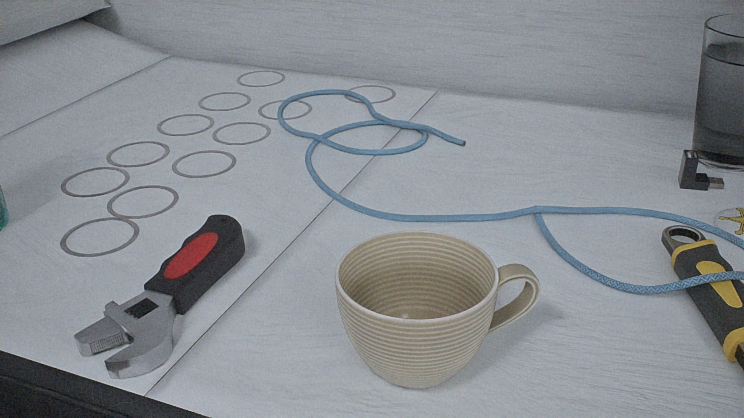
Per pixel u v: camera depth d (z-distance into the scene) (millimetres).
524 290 435
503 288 505
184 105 829
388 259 449
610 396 412
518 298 437
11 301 506
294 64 955
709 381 420
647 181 639
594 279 512
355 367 438
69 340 467
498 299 494
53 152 724
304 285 514
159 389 426
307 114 796
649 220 580
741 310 448
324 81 888
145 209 617
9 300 507
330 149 714
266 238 571
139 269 537
